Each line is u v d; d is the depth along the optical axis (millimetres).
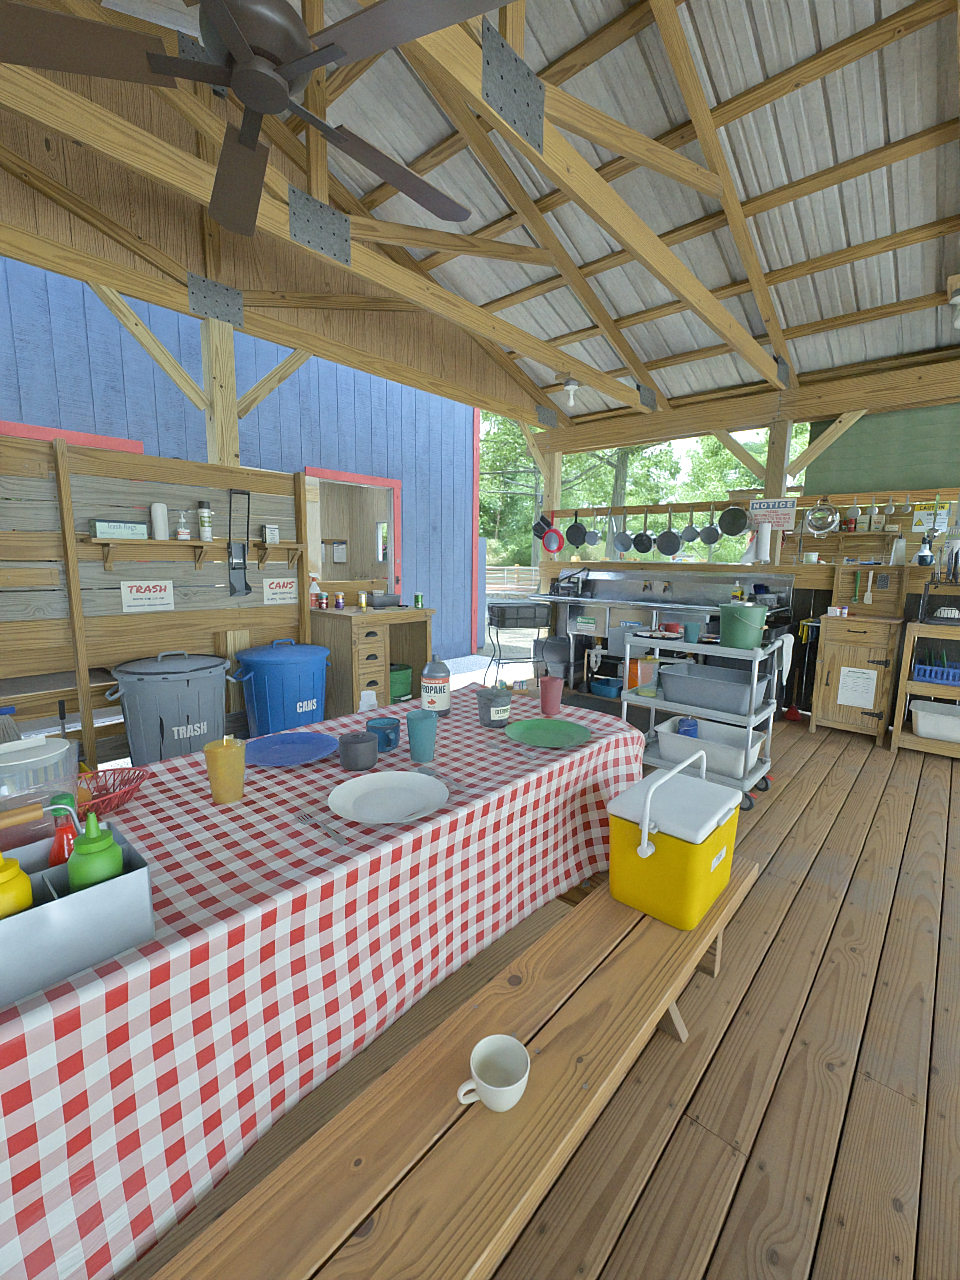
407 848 1025
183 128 3064
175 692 2741
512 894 1312
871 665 3849
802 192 3133
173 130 3029
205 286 3200
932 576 3696
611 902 1355
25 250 2601
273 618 3669
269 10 1095
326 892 895
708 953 1345
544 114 1897
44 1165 628
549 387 5639
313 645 3538
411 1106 844
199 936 747
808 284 3769
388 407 5778
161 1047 728
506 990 1074
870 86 2614
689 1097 1315
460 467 6676
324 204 2505
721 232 3534
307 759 1430
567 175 2009
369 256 2712
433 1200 722
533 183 3515
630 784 1656
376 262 2745
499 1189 735
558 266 3881
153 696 2710
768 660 4033
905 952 1815
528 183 3505
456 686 5462
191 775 1322
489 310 4695
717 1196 1109
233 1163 793
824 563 4399
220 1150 779
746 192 3263
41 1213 627
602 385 4461
